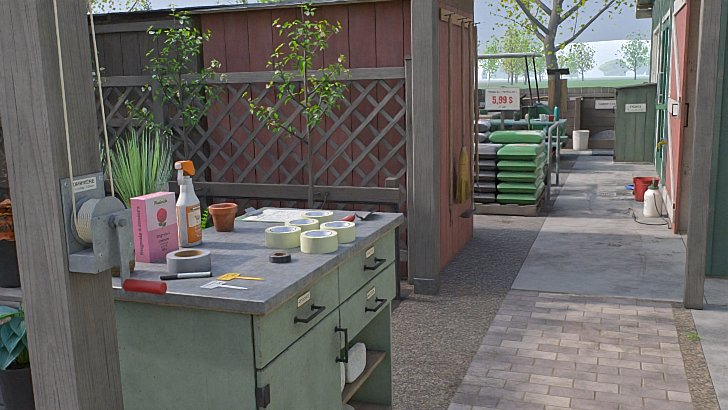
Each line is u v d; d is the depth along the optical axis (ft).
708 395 9.861
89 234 4.758
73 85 4.771
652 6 44.764
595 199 25.814
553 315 13.311
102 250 4.750
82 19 4.828
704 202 13.081
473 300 14.372
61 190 4.694
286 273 6.029
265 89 16.137
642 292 14.616
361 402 9.149
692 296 13.449
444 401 9.884
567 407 9.602
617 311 13.444
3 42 4.611
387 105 15.596
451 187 16.323
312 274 6.079
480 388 10.262
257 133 16.423
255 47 16.499
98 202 4.741
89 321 5.003
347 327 7.216
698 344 11.730
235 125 16.587
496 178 23.511
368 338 8.987
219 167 17.439
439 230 16.307
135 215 6.467
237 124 16.563
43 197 4.727
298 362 6.108
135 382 5.939
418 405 9.783
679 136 19.246
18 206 4.823
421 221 14.584
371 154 15.521
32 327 4.981
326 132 16.239
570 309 13.626
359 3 15.408
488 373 10.763
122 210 4.929
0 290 7.452
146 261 6.509
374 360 8.638
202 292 5.535
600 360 11.145
